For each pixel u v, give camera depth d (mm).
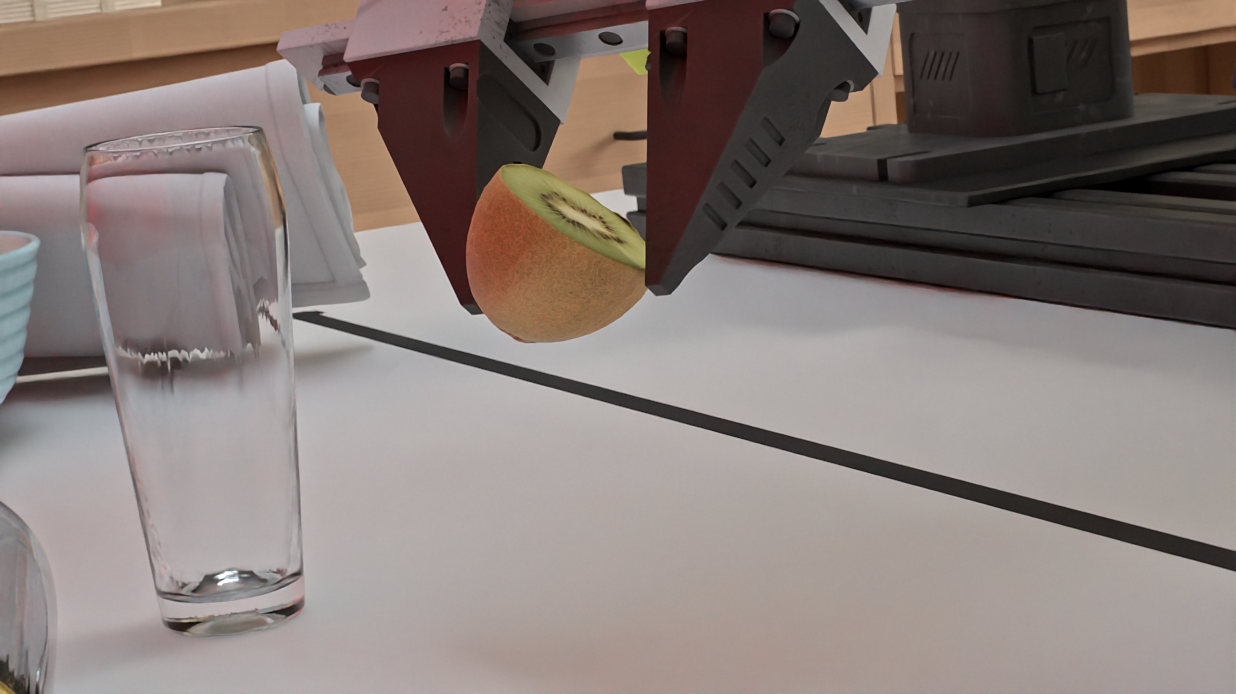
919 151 1198
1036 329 1058
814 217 1261
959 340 1052
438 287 1334
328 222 1124
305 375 1124
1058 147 1201
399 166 674
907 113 1275
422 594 755
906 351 1040
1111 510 769
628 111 2515
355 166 2397
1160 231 1041
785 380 1008
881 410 937
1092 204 1093
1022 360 999
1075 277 1093
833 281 1227
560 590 744
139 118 1091
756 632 685
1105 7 1231
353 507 872
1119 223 1062
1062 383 951
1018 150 1192
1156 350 992
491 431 970
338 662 696
